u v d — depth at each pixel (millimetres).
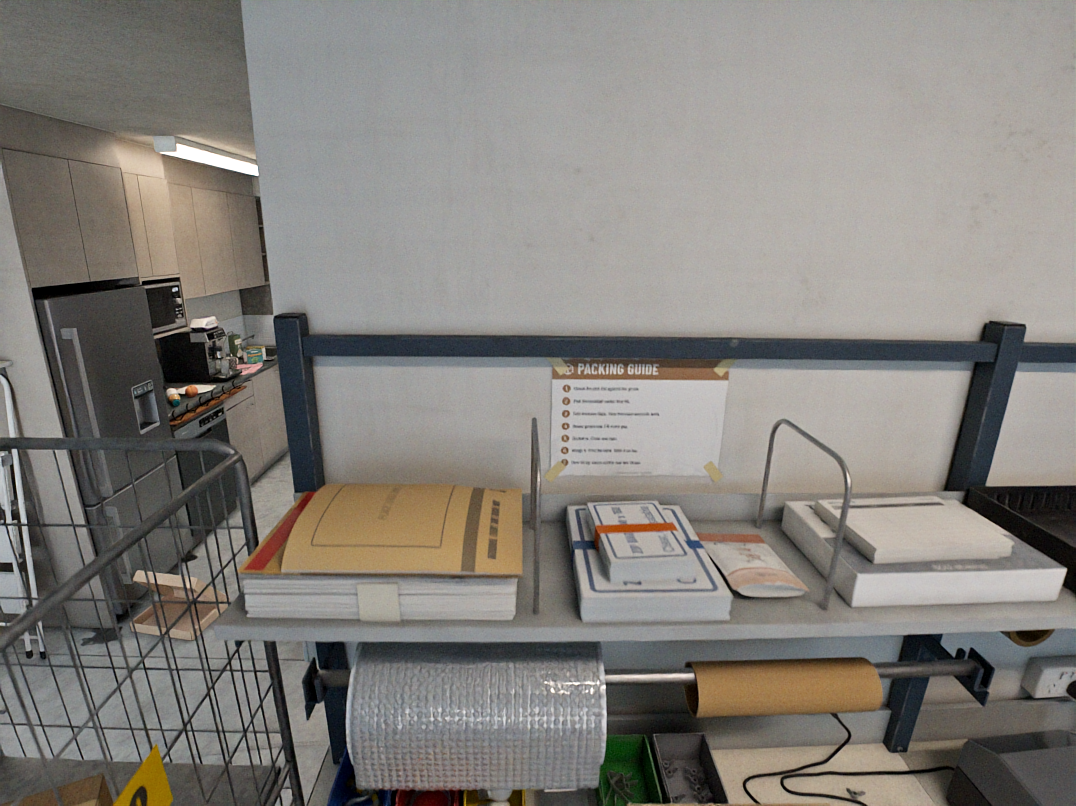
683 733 1084
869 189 836
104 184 2666
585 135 807
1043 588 709
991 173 832
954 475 961
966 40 776
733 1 759
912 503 838
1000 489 921
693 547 787
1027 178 835
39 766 1053
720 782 984
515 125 801
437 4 753
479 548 691
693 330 896
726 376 917
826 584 700
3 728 2133
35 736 501
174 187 3631
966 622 686
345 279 860
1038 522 921
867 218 849
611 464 959
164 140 2882
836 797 1019
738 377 920
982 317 899
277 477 4568
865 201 841
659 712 1127
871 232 855
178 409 3366
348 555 673
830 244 860
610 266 863
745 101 797
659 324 892
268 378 4628
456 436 940
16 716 2193
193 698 2333
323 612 680
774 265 868
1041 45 779
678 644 1077
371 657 813
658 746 1090
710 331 897
